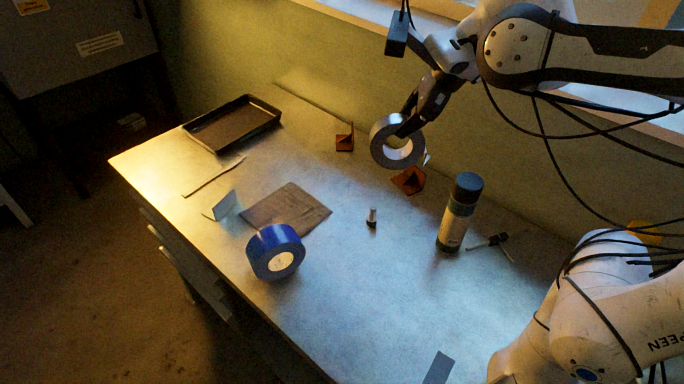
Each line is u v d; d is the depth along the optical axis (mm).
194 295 1867
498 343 860
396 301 929
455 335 872
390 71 1187
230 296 1262
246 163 1273
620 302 488
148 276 1996
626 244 575
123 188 2444
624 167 875
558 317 533
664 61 382
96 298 1903
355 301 927
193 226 1081
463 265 1005
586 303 513
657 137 779
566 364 508
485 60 483
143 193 1168
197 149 1320
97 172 2544
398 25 614
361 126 1411
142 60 2546
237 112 1474
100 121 2650
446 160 1220
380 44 1159
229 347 1744
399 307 918
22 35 1716
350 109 1403
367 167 1270
